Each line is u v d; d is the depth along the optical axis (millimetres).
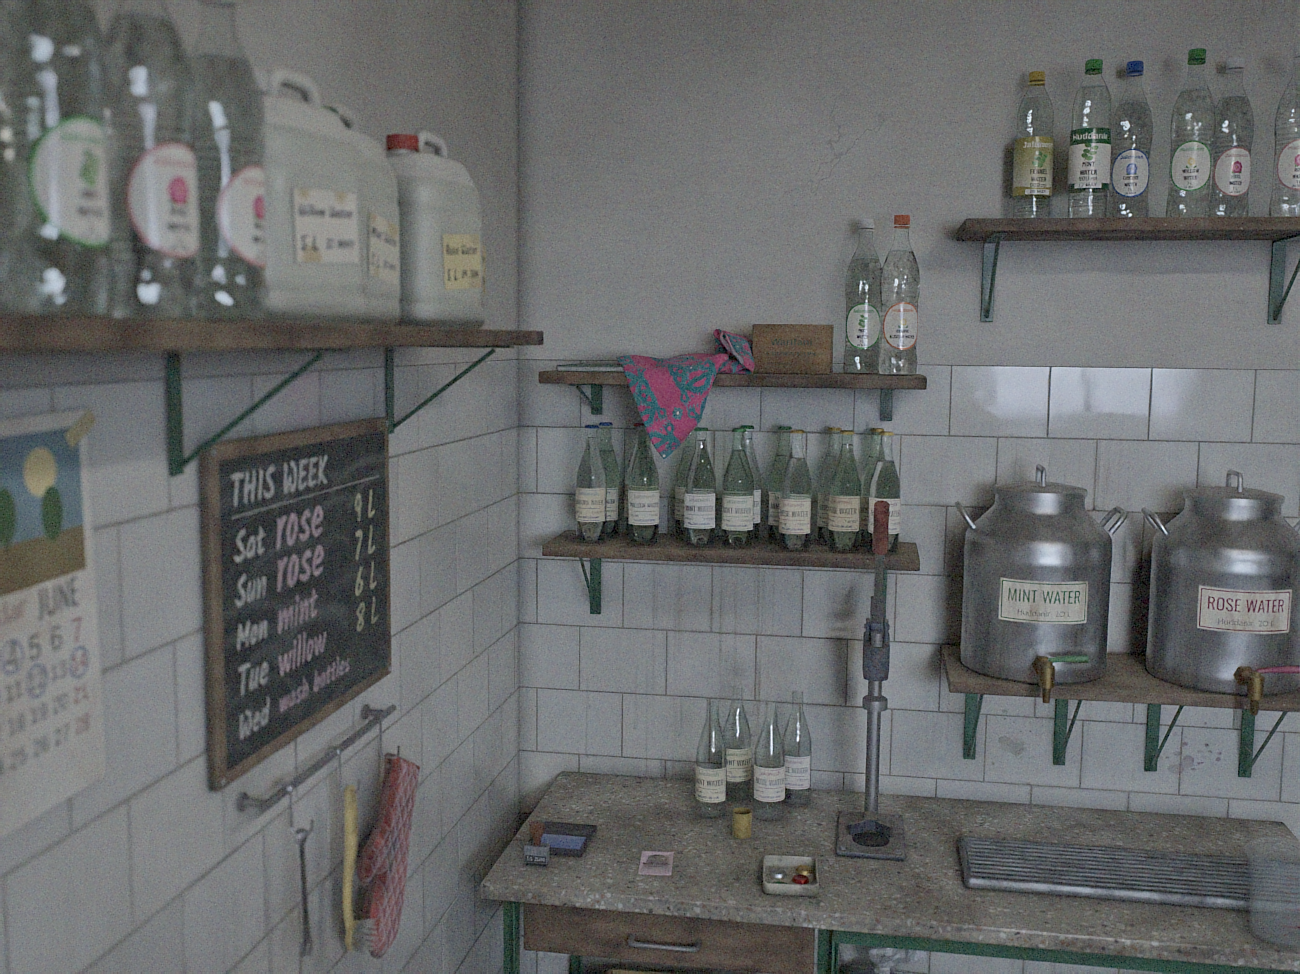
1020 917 2188
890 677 2754
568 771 2900
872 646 2441
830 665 2774
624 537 2737
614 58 2711
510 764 2848
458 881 2501
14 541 1162
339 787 1800
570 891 2274
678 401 2491
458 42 2351
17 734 1174
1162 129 2538
